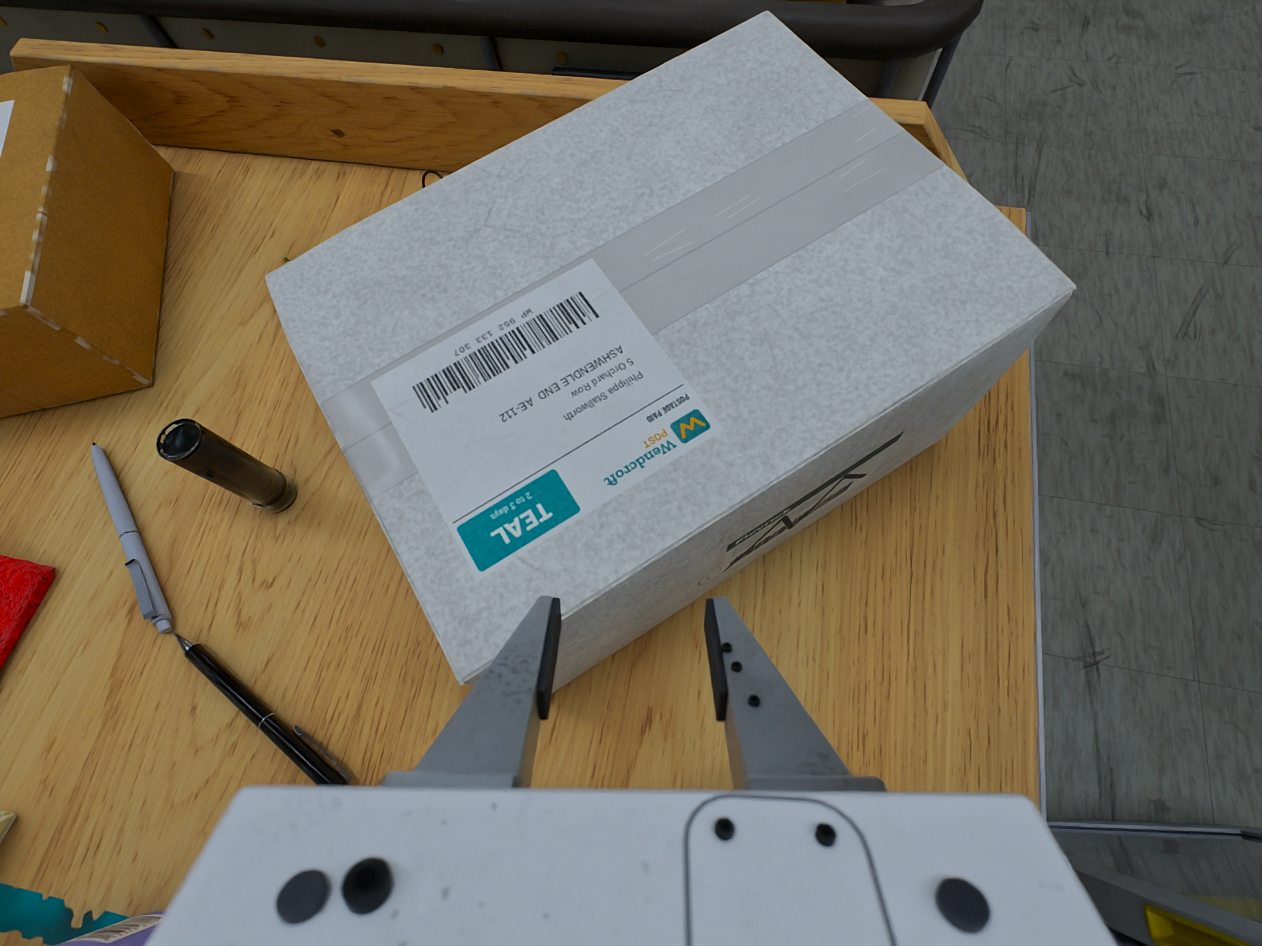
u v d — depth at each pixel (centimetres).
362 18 46.3
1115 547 116.8
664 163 26.7
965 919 7.5
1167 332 131.4
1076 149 150.1
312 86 41.5
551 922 7.7
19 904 31.1
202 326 43.0
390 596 35.3
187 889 8.0
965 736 30.7
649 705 32.2
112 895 31.0
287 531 37.2
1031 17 166.6
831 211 25.1
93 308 37.6
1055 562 116.7
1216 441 122.5
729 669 14.4
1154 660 109.5
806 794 9.1
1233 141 147.5
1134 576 114.7
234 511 37.9
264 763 32.7
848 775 11.9
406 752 32.3
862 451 24.6
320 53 51.6
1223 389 126.1
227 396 40.9
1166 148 148.2
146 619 34.6
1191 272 136.0
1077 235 141.5
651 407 22.6
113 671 35.0
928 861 8.3
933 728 30.9
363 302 25.3
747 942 7.5
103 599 36.5
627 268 24.9
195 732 33.5
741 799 9.1
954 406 28.1
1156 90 154.6
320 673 34.1
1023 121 154.3
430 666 33.8
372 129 43.9
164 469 39.3
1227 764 103.2
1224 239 138.3
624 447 22.2
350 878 7.8
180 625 35.6
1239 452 121.3
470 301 24.9
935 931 7.6
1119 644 110.9
